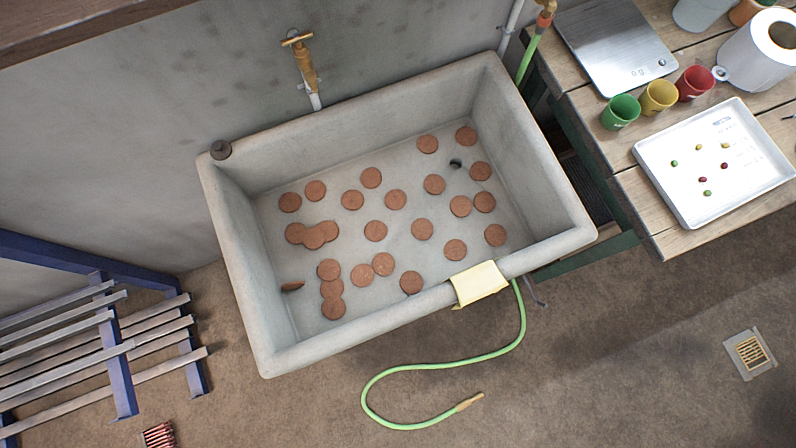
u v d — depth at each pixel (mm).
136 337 1571
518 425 1564
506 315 1676
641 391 1594
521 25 1033
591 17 992
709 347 1638
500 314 1678
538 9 998
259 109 934
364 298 1104
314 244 1130
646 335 1652
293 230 1148
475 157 1215
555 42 993
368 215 1167
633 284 1709
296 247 1143
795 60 855
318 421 1570
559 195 927
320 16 755
